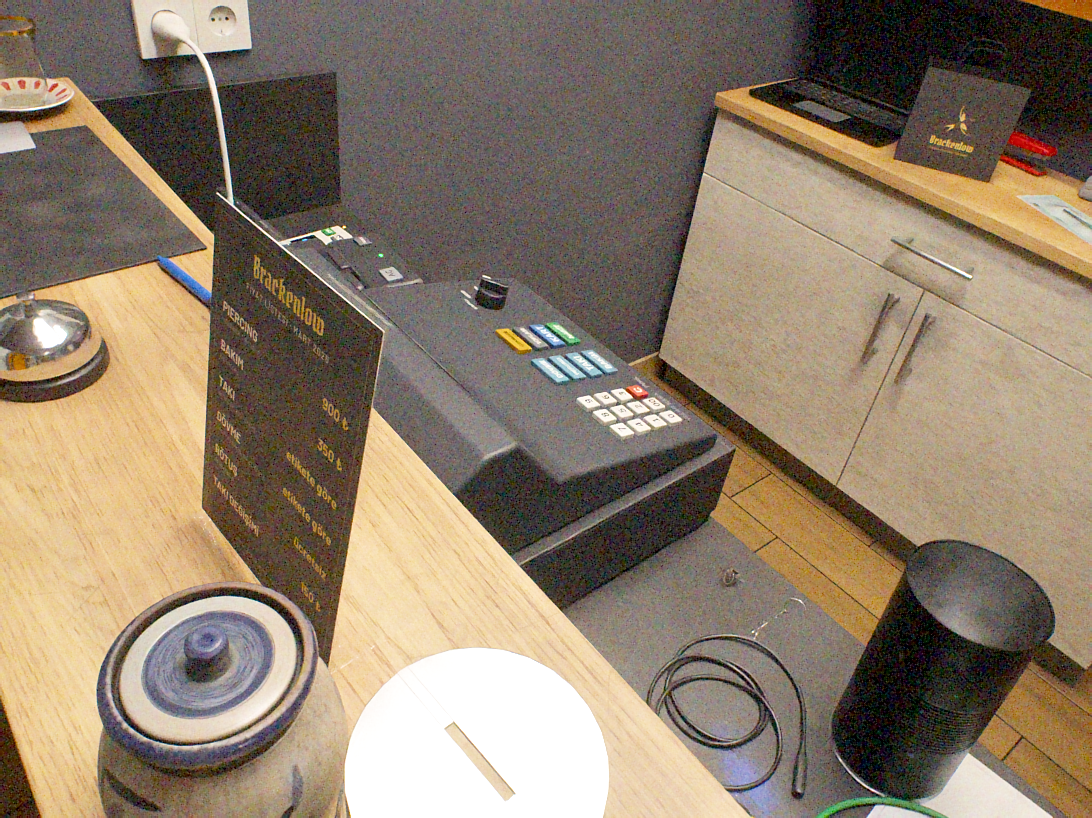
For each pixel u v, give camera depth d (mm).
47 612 461
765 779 682
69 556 491
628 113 1772
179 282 728
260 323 417
